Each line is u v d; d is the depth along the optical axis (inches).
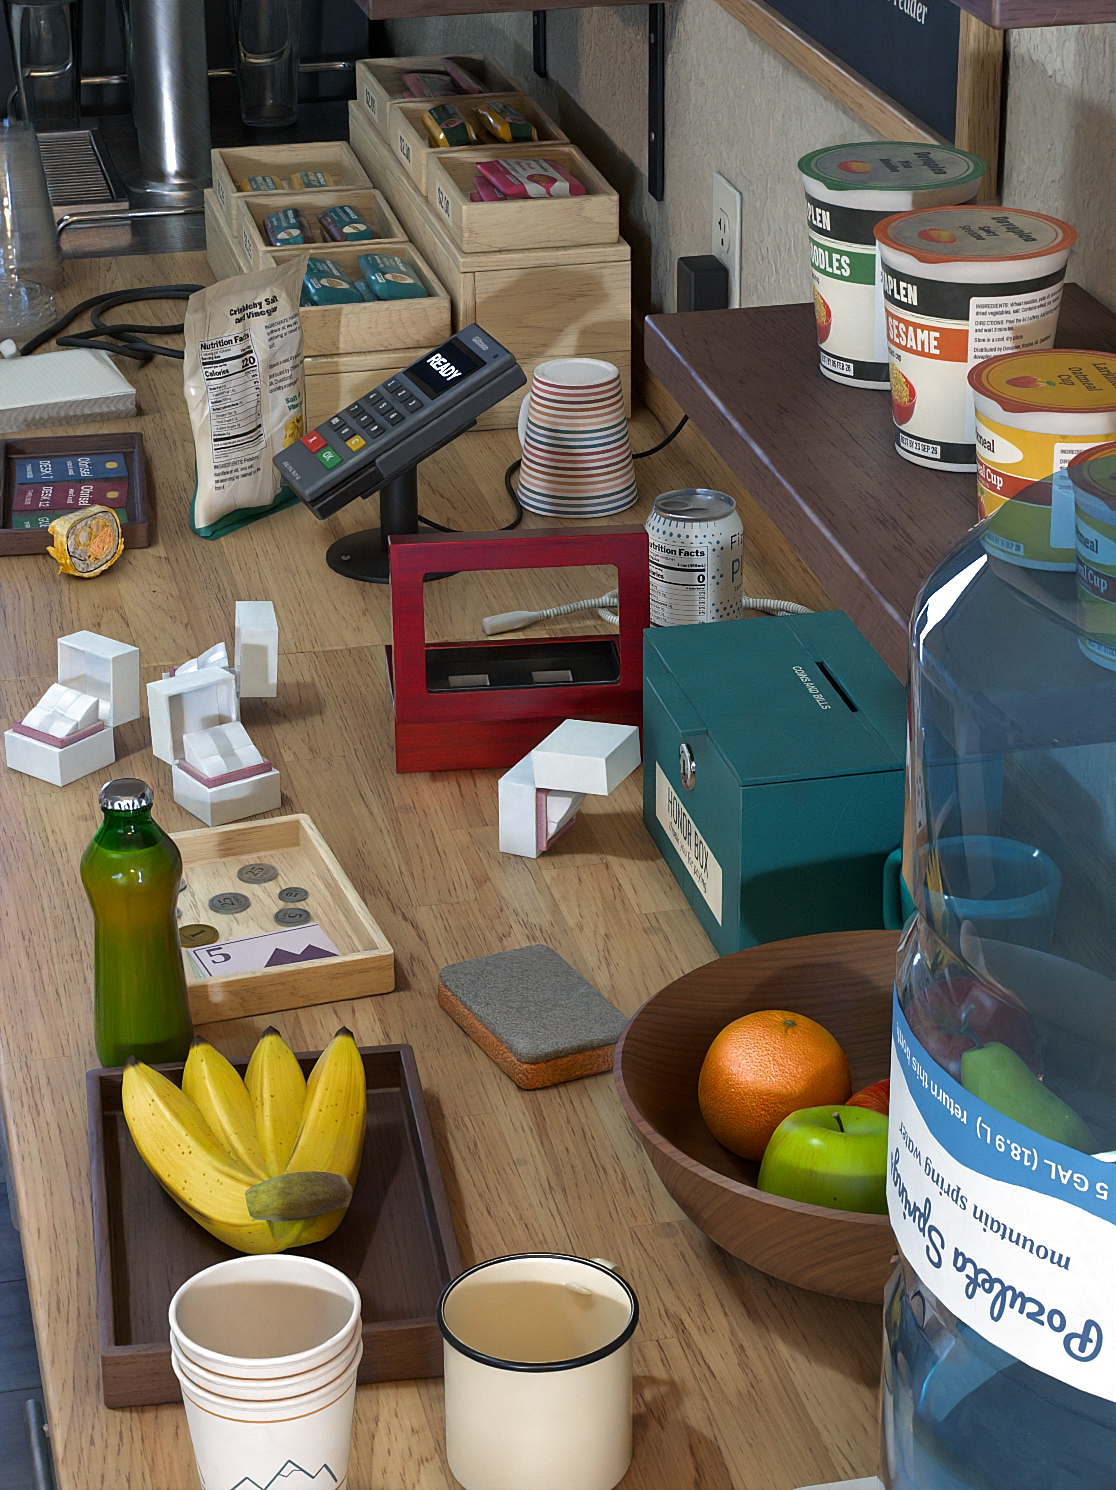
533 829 79.74
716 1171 65.04
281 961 74.70
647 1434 59.38
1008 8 47.94
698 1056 66.48
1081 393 56.33
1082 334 68.93
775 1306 62.94
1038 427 55.85
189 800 82.36
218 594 95.49
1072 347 68.16
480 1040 71.65
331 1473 55.71
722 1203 60.24
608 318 107.39
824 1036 64.88
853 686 76.39
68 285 123.00
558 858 80.06
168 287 121.51
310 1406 54.57
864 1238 58.96
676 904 77.83
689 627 79.64
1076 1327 41.70
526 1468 56.86
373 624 93.36
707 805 75.12
